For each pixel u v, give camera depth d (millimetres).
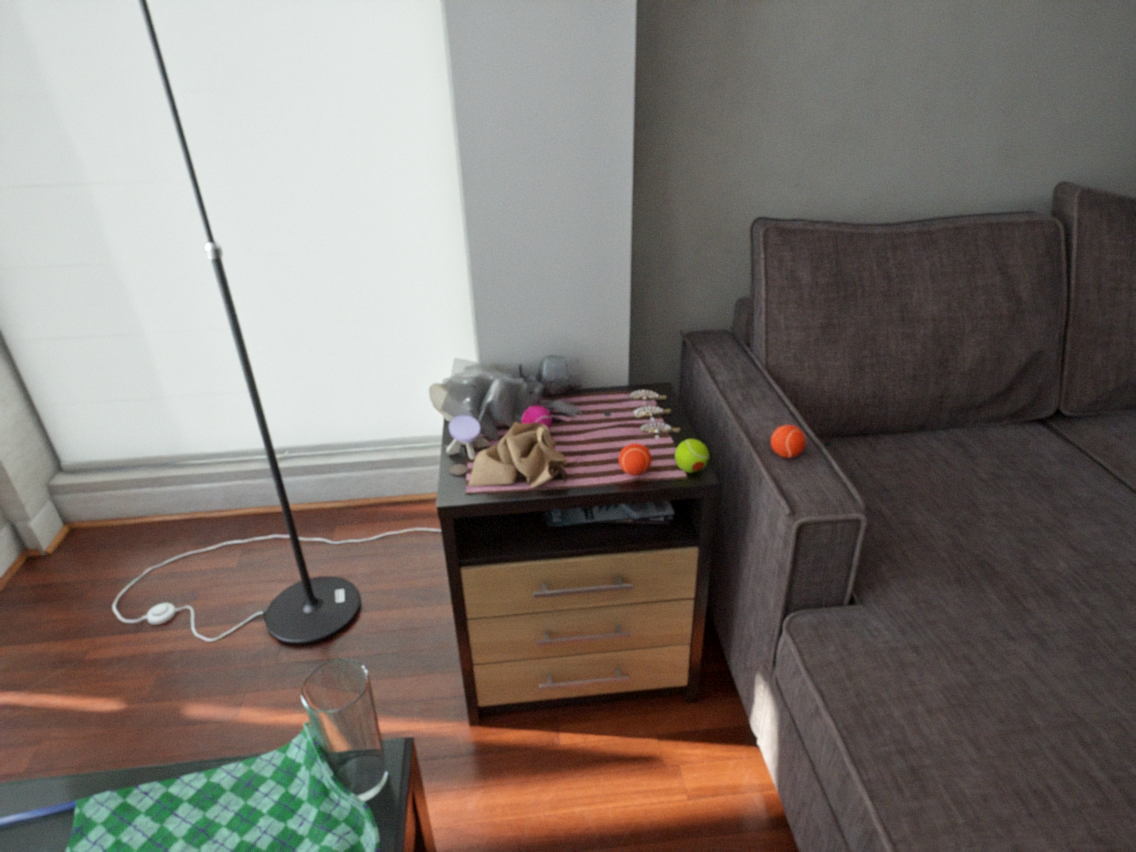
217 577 2259
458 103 1507
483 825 1572
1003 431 1903
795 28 1726
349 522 2472
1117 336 1862
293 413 2455
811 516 1339
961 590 1427
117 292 2196
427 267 2250
